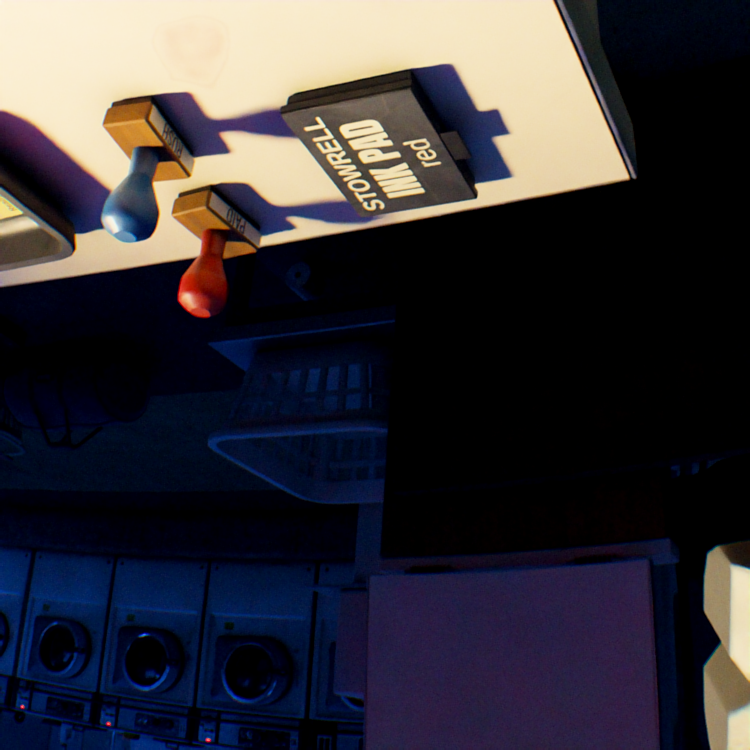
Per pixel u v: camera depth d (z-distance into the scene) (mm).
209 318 2809
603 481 1411
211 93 487
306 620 4313
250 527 4607
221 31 450
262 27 447
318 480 2235
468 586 1348
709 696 55
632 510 1365
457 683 1264
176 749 4102
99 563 4892
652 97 1735
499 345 1569
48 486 4663
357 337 1955
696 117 1673
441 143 491
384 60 464
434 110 489
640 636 1219
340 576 4411
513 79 473
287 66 469
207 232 556
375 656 1328
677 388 1390
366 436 2272
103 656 4537
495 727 1207
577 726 1171
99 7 438
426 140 489
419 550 1441
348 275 2297
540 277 1616
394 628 1346
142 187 474
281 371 1961
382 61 464
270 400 1910
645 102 1735
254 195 561
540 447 1420
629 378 1434
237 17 442
